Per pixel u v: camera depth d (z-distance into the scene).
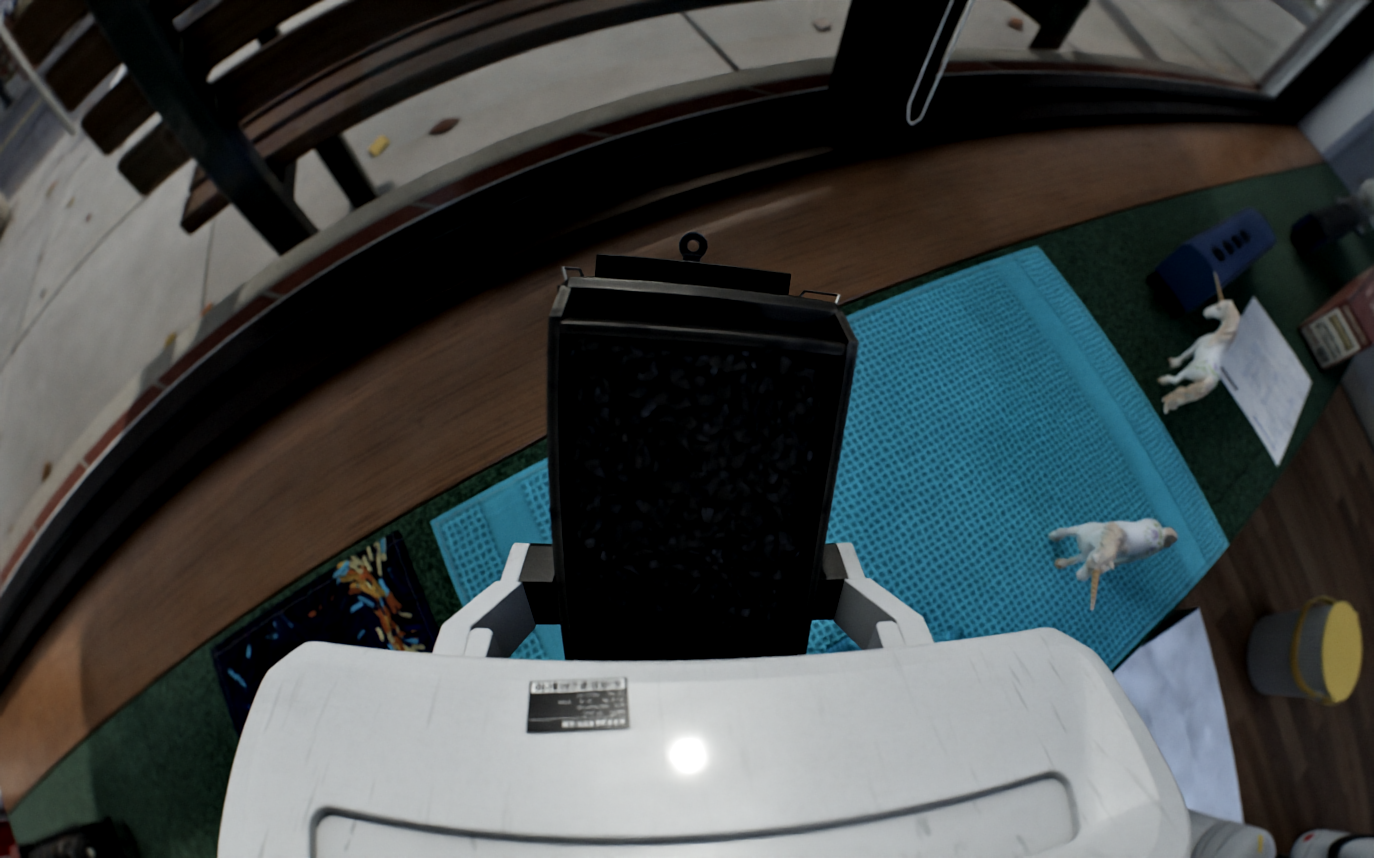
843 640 0.363
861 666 0.107
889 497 0.406
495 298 0.391
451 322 0.378
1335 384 0.620
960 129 0.538
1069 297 0.508
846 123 0.500
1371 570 1.329
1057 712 0.102
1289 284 0.663
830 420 0.125
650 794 0.076
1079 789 0.086
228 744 0.231
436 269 0.368
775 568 0.131
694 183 0.438
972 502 0.419
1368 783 1.086
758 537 0.129
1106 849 0.072
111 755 0.162
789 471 0.124
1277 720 1.069
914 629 0.128
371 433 0.339
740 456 0.119
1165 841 0.069
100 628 0.197
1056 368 0.476
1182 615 0.614
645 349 0.107
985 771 0.089
